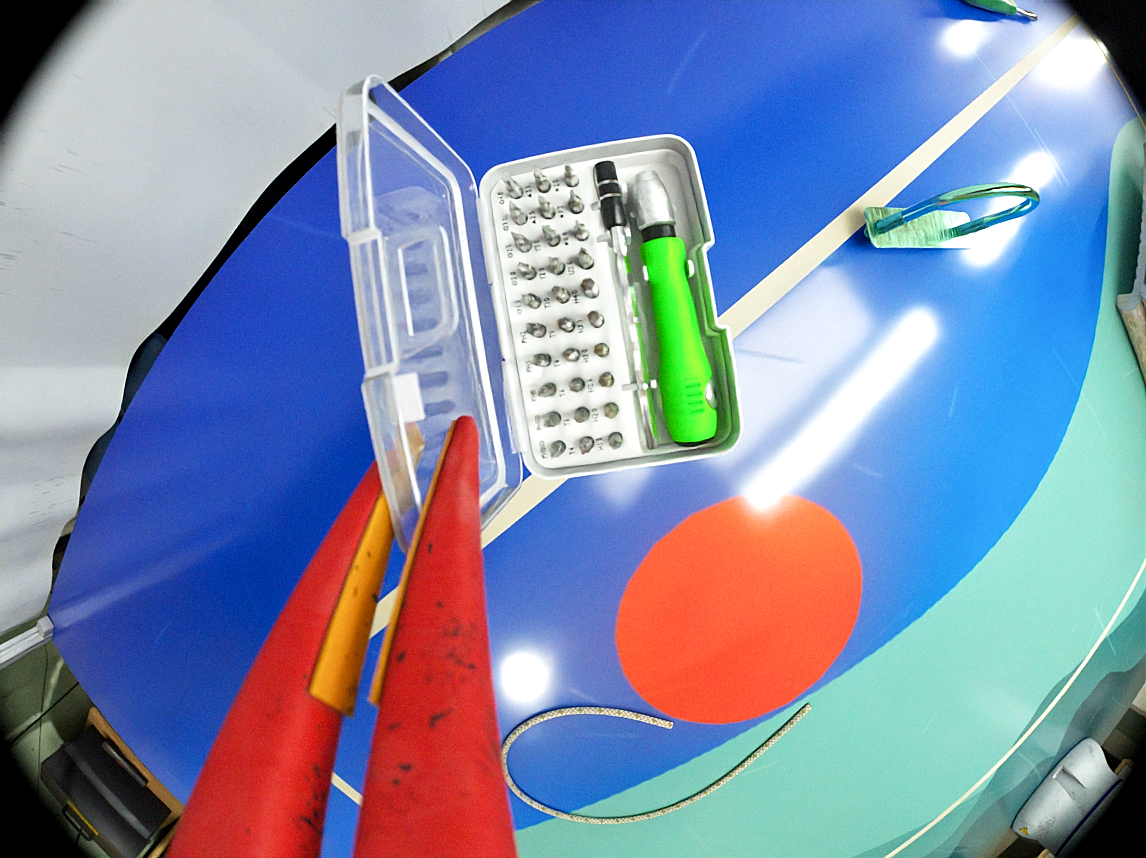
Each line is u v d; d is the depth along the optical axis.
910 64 0.217
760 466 0.247
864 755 0.275
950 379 0.243
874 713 0.270
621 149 0.137
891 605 0.259
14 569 0.196
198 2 0.089
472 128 0.225
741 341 0.240
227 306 0.233
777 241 0.234
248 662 0.260
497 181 0.147
